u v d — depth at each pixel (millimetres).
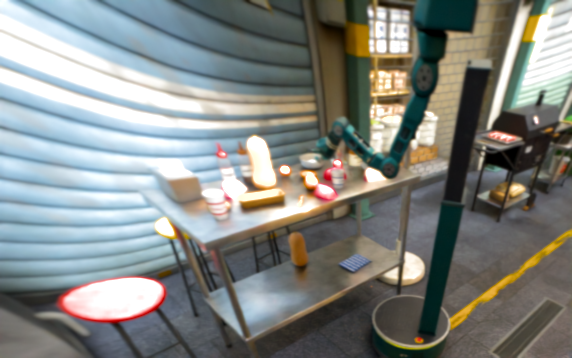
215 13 2204
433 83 1184
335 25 2501
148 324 2223
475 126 1204
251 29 2316
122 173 2184
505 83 4453
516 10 4029
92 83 2026
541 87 5305
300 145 2851
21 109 1977
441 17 1060
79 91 2019
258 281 1962
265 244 3064
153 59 2109
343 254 2253
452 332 2408
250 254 2926
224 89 2305
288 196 1515
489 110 4533
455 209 1432
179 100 2198
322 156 1471
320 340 2242
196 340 2154
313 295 1910
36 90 1974
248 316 1740
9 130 1991
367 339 2286
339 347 2210
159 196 1404
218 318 1946
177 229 1517
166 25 2106
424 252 3192
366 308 2524
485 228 3670
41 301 2268
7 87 1948
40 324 1829
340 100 2842
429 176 4446
